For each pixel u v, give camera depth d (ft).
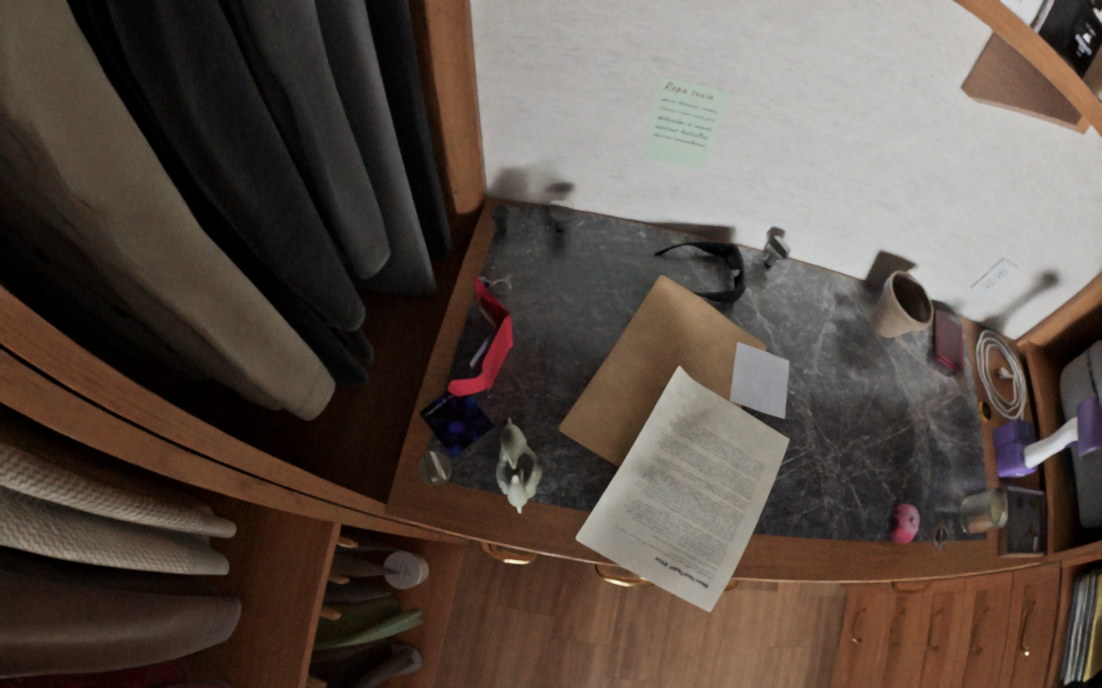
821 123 1.599
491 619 4.109
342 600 2.553
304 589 1.226
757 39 1.355
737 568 1.712
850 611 3.690
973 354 2.193
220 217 0.936
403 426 2.420
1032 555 1.476
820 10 1.132
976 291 2.055
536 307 2.249
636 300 2.277
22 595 0.314
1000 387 2.083
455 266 2.883
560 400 2.042
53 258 0.693
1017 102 0.769
